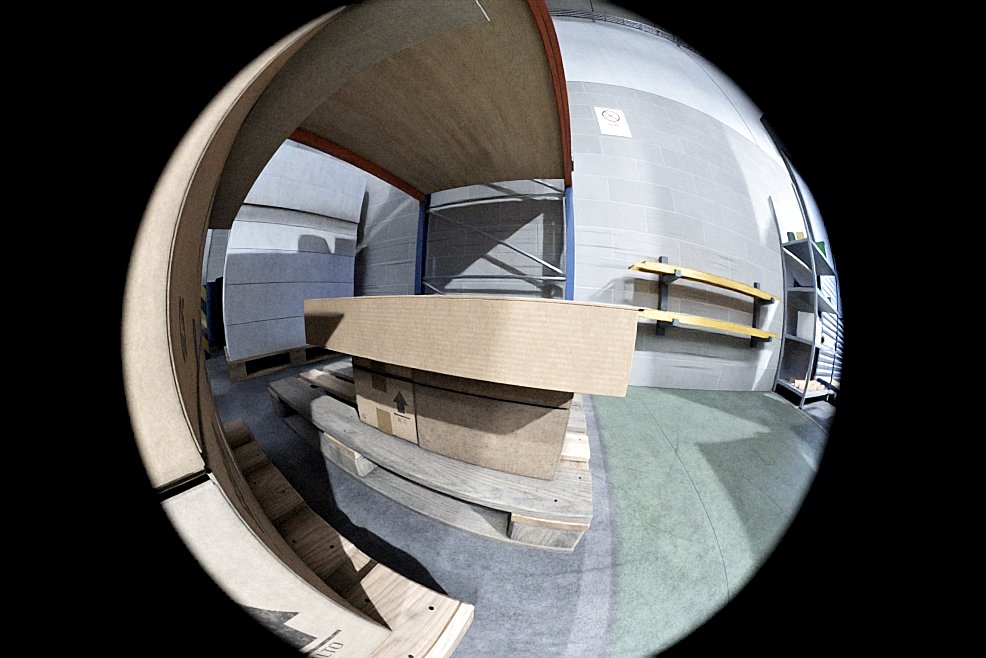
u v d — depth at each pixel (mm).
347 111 451
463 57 287
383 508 406
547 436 364
